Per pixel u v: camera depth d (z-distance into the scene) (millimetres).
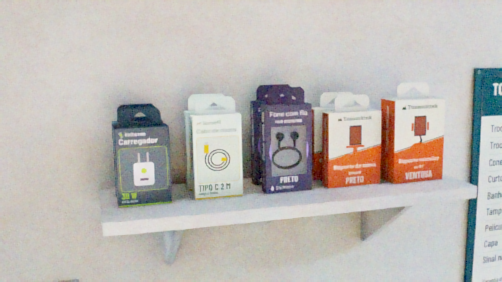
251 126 910
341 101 878
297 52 953
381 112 920
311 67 963
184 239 949
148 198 805
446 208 1078
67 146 877
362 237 1028
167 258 903
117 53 876
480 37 1044
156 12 883
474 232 1095
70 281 905
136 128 786
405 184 897
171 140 919
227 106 832
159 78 899
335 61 973
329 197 832
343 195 841
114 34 871
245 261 984
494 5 1042
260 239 985
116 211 778
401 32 998
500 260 1122
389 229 1051
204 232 956
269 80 947
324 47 964
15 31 831
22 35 835
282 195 848
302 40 952
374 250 1049
